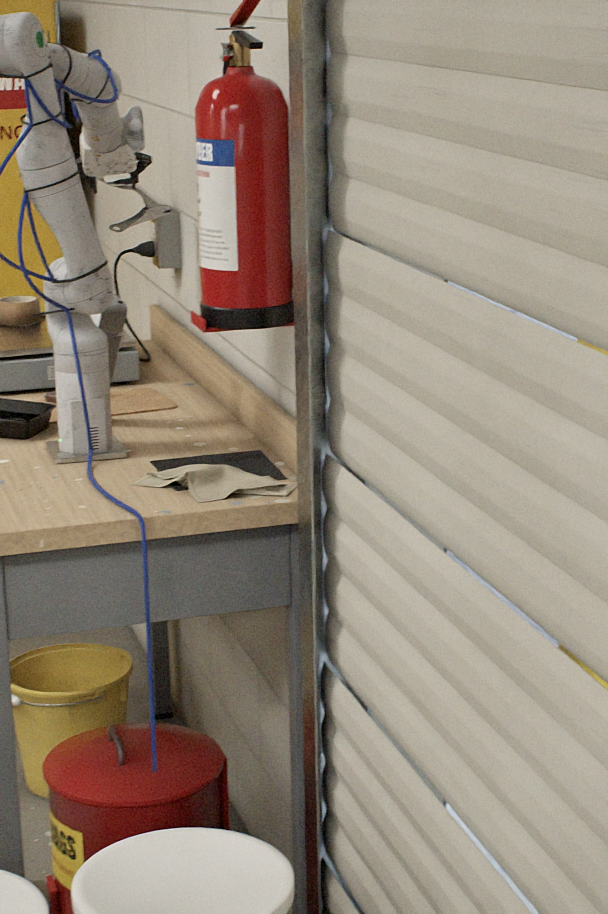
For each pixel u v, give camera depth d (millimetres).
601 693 1770
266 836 3457
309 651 2673
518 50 1843
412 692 2328
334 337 2545
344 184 2464
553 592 1871
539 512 1886
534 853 1980
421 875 2337
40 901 2400
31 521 2691
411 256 2228
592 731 1788
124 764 3005
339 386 2537
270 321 2747
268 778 3394
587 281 1741
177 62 3544
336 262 2493
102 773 2980
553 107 1775
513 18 1849
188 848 2542
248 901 2396
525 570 1939
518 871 2023
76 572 2729
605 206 1685
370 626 2477
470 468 2069
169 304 3848
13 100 4453
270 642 3274
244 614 3453
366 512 2443
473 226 2024
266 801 3428
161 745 3074
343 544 2564
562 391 1799
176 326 3708
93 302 2942
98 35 4347
